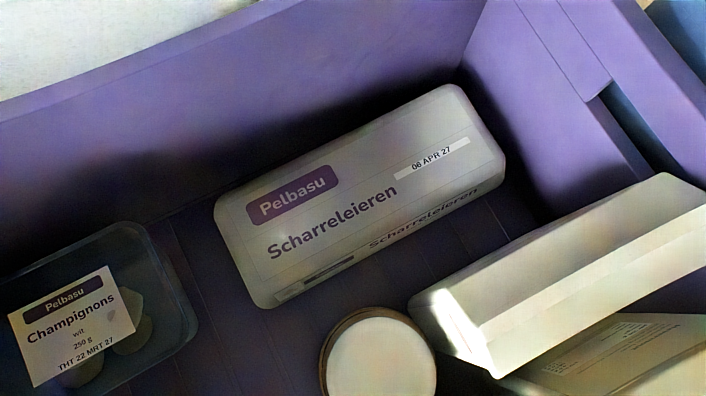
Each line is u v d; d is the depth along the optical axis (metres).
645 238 0.239
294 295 0.401
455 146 0.399
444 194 0.390
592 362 0.294
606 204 0.265
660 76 0.257
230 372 0.418
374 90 0.414
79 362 0.350
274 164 0.458
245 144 0.387
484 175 0.395
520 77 0.369
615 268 0.235
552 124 0.359
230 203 0.384
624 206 0.261
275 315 0.431
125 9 0.293
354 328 0.304
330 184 0.389
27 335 0.354
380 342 0.304
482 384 0.419
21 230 0.346
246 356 0.422
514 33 0.351
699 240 0.252
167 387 0.416
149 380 0.417
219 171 0.411
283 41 0.286
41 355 0.351
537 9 0.317
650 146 0.319
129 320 0.357
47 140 0.268
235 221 0.380
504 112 0.414
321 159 0.394
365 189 0.388
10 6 0.263
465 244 0.448
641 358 0.265
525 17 0.332
